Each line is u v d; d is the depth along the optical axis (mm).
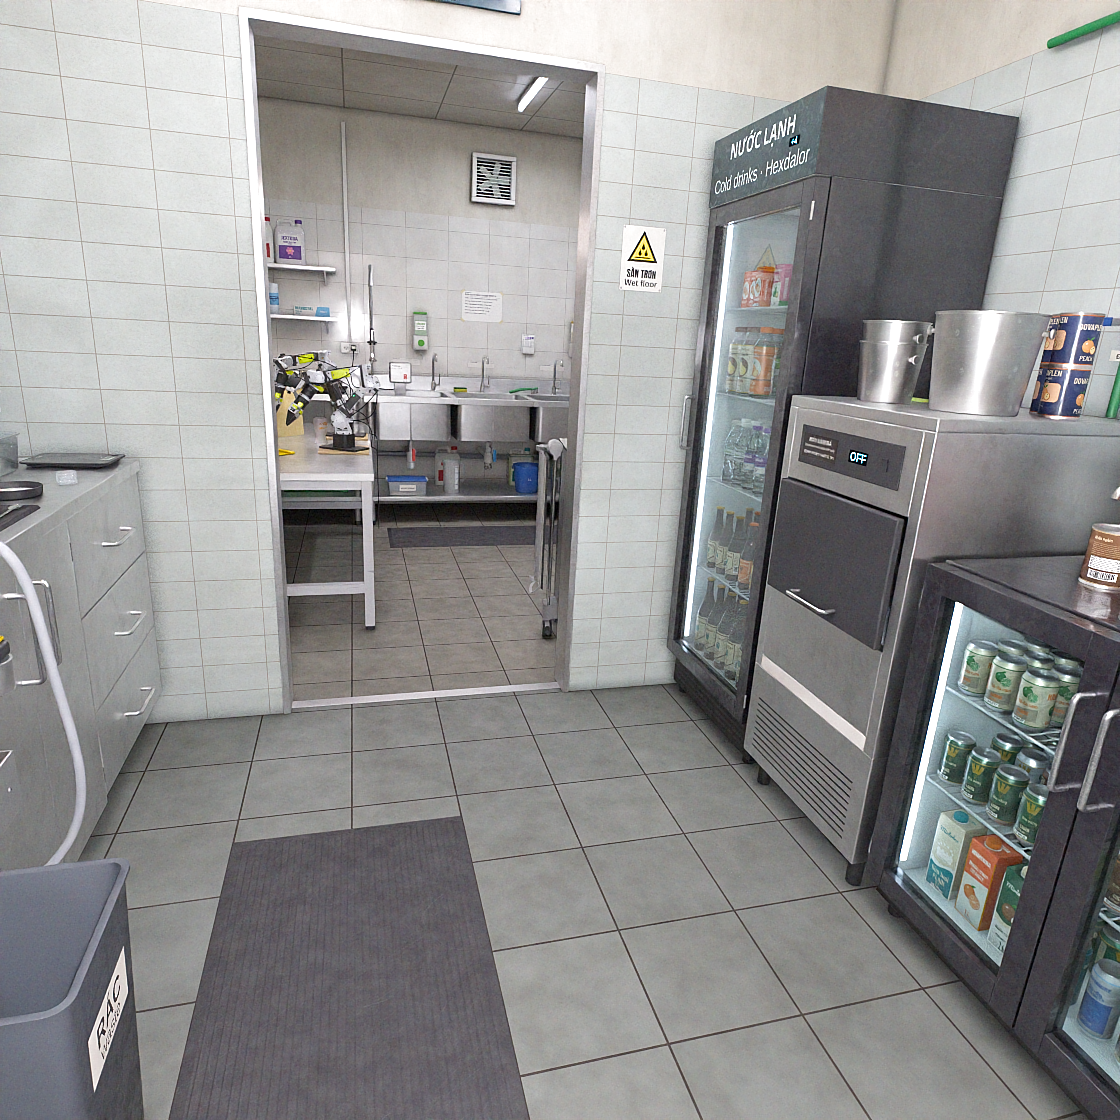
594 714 2731
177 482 2307
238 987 1529
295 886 1811
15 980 1166
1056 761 1276
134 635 2180
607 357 2548
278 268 5044
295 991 1527
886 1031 1518
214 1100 1306
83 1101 981
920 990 1620
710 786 2326
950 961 1577
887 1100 1377
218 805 2105
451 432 5452
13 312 2068
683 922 1774
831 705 1913
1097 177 1812
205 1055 1384
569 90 4363
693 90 2367
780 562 2085
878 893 1905
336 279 5249
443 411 5086
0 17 1879
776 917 1805
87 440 2208
